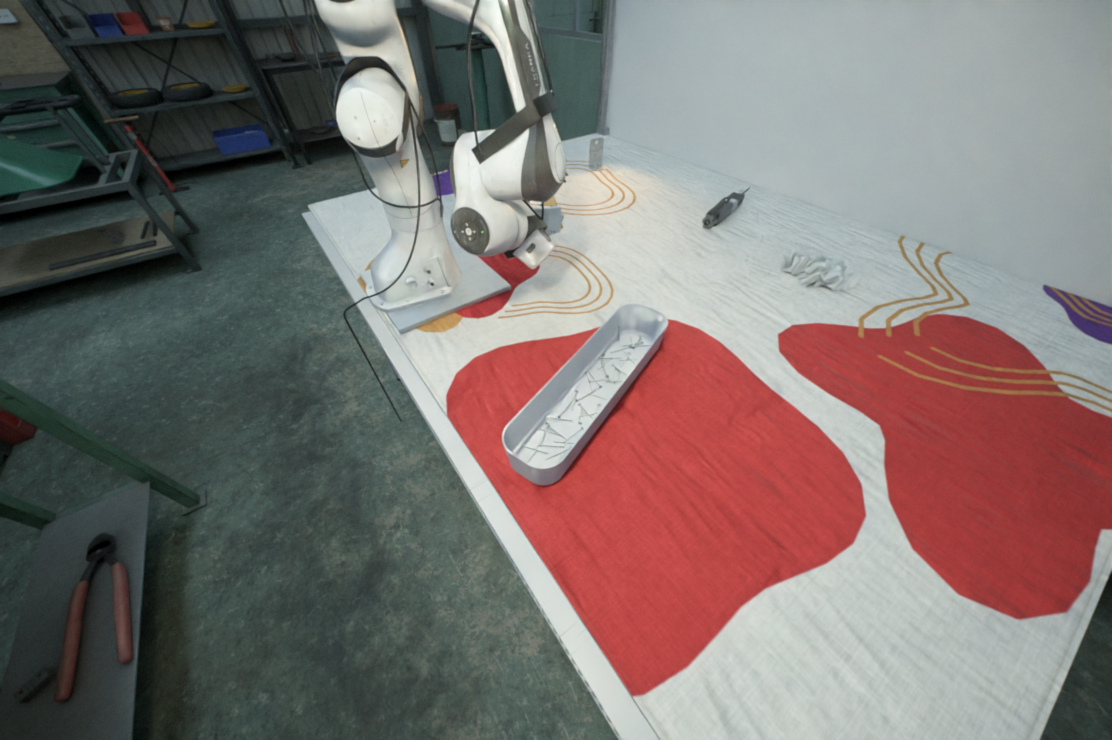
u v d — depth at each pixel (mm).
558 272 918
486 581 1232
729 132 1238
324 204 1222
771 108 1112
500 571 1251
